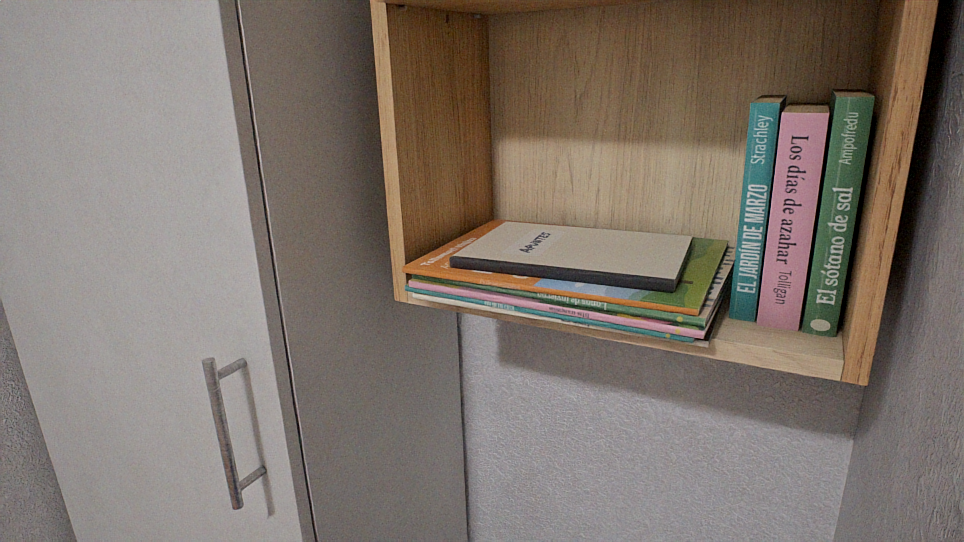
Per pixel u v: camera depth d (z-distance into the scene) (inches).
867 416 23.56
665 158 26.04
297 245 22.77
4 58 25.48
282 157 21.57
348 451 27.09
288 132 21.67
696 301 18.97
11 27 24.53
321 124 23.09
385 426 29.46
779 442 27.94
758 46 23.07
